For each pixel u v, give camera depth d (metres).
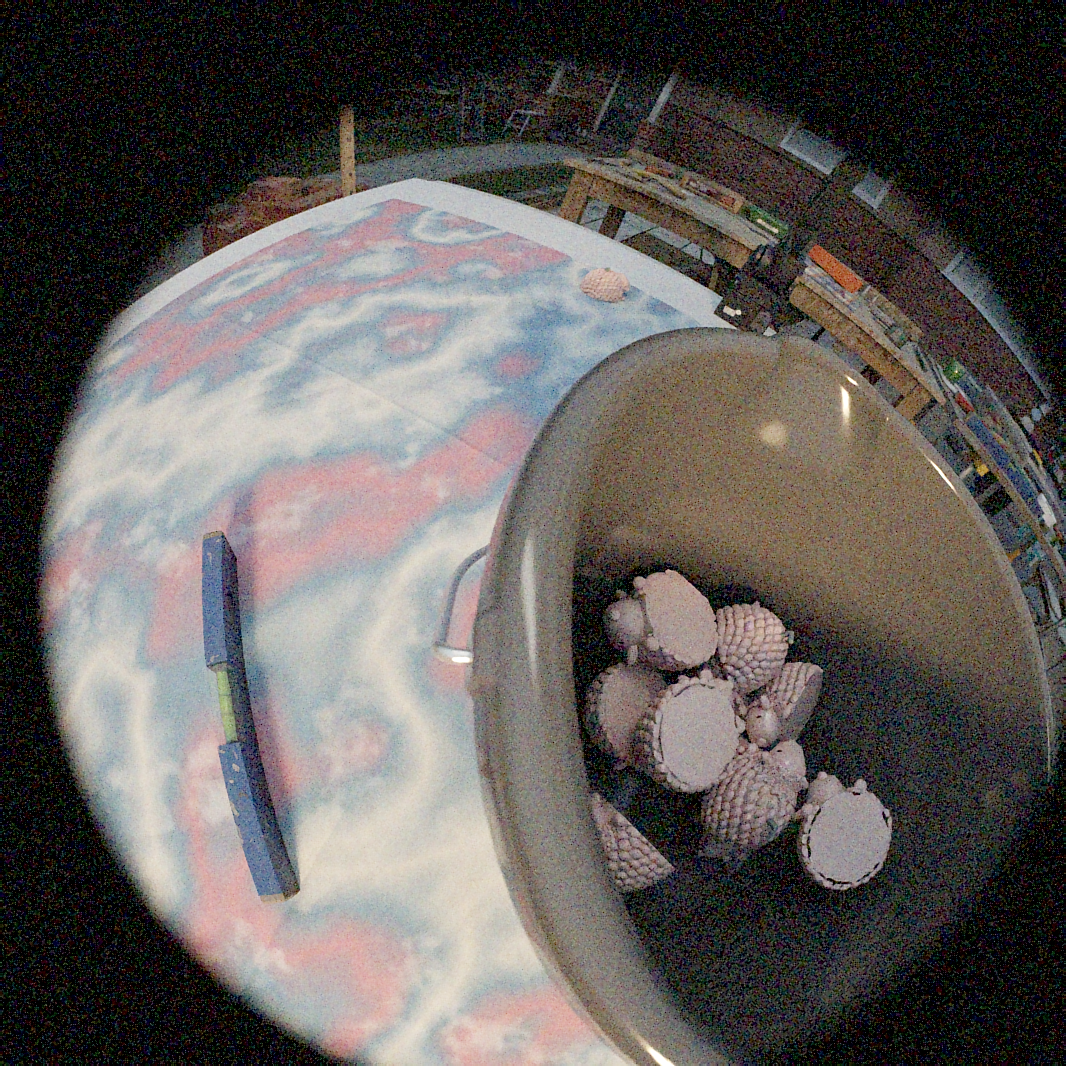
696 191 1.219
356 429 0.391
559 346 0.532
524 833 0.073
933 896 0.157
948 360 4.377
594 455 0.120
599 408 0.124
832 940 0.176
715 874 0.302
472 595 0.356
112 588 0.251
